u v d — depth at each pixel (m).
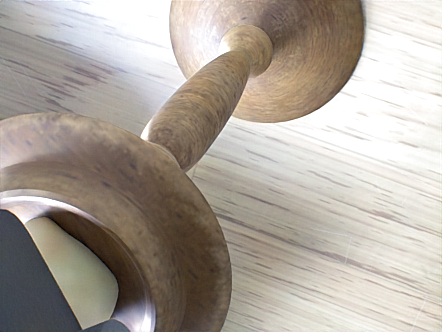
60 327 0.059
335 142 0.217
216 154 0.229
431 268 0.226
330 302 0.241
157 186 0.080
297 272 0.239
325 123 0.216
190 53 0.209
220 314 0.086
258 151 0.225
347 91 0.210
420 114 0.207
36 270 0.058
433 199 0.217
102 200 0.077
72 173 0.079
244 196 0.233
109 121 0.234
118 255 0.081
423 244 0.224
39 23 0.226
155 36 0.218
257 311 0.250
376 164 0.217
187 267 0.082
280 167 0.225
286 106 0.210
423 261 0.226
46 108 0.238
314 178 0.224
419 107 0.207
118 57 0.224
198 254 0.082
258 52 0.179
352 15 0.198
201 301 0.084
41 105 0.238
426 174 0.214
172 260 0.080
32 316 0.055
